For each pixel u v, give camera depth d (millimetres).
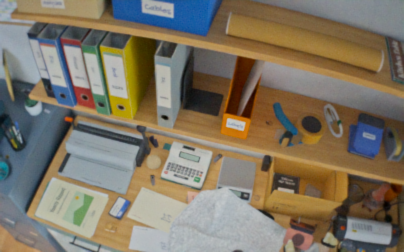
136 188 1601
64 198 1534
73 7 976
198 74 1401
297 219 1553
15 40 1505
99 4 973
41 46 1041
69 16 1004
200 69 1402
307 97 1366
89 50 1011
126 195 1576
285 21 1044
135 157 1608
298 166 1605
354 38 1027
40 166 1588
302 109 1326
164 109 1158
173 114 1195
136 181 1623
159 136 1785
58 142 1734
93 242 1530
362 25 1059
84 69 1106
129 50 1045
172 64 1004
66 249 1958
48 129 1602
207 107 1298
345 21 1068
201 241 1450
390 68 951
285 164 1615
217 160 1715
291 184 1634
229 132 1217
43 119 1591
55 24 1076
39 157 1564
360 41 1021
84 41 1011
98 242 1445
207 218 1483
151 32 971
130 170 1631
